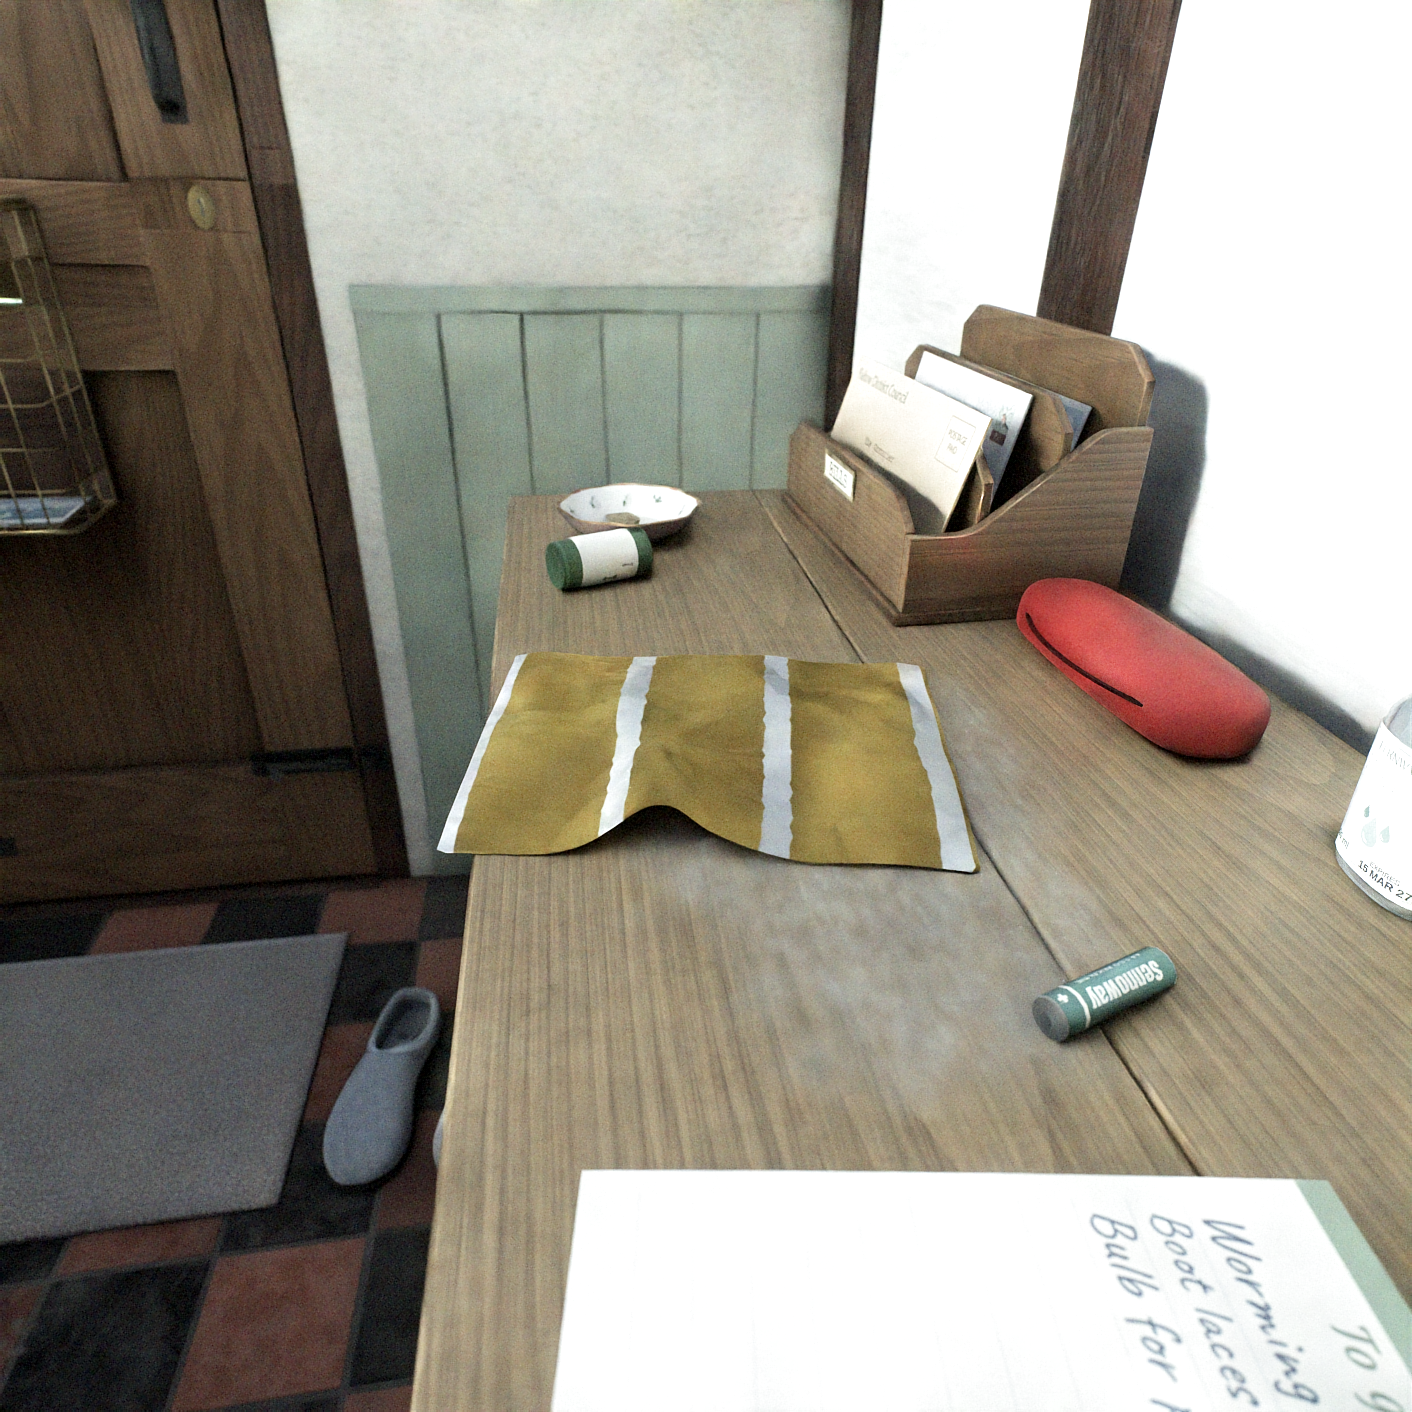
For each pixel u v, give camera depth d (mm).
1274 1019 322
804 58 1211
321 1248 1110
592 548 628
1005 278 836
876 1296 234
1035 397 591
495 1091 292
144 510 1362
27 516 1239
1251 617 560
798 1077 298
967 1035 314
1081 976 319
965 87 897
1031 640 548
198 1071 1311
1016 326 692
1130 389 574
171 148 1162
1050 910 367
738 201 1272
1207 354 586
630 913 362
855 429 737
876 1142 279
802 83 1223
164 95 1104
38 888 1584
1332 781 449
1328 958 348
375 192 1212
